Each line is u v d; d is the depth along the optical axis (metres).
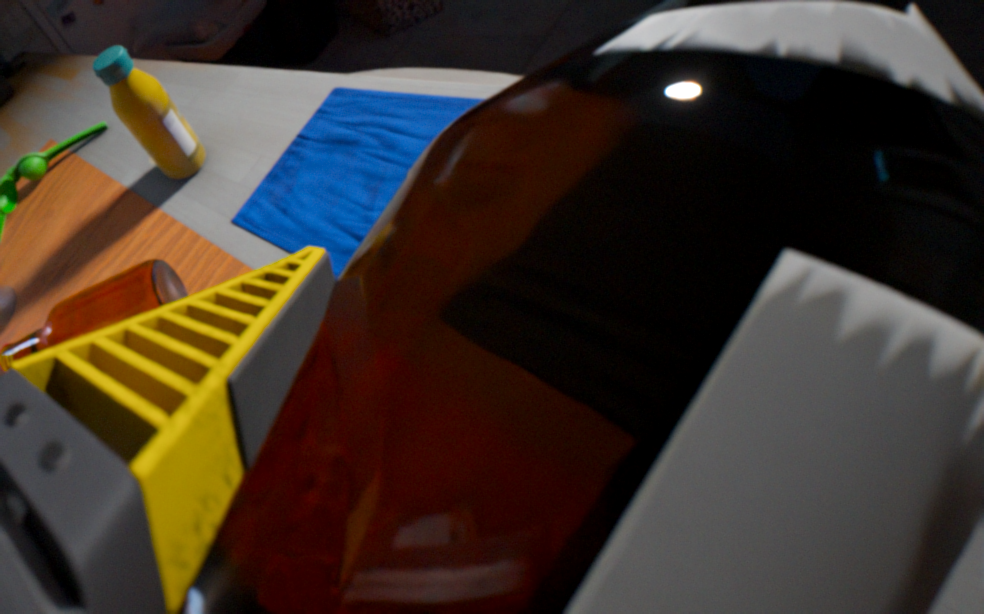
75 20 1.534
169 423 0.054
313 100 0.398
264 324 0.073
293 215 0.323
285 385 0.073
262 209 0.346
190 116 0.511
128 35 1.664
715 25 0.073
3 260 0.549
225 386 0.061
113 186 0.508
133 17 1.655
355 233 0.283
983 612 0.110
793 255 0.052
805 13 0.068
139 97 0.375
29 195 0.635
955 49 0.672
